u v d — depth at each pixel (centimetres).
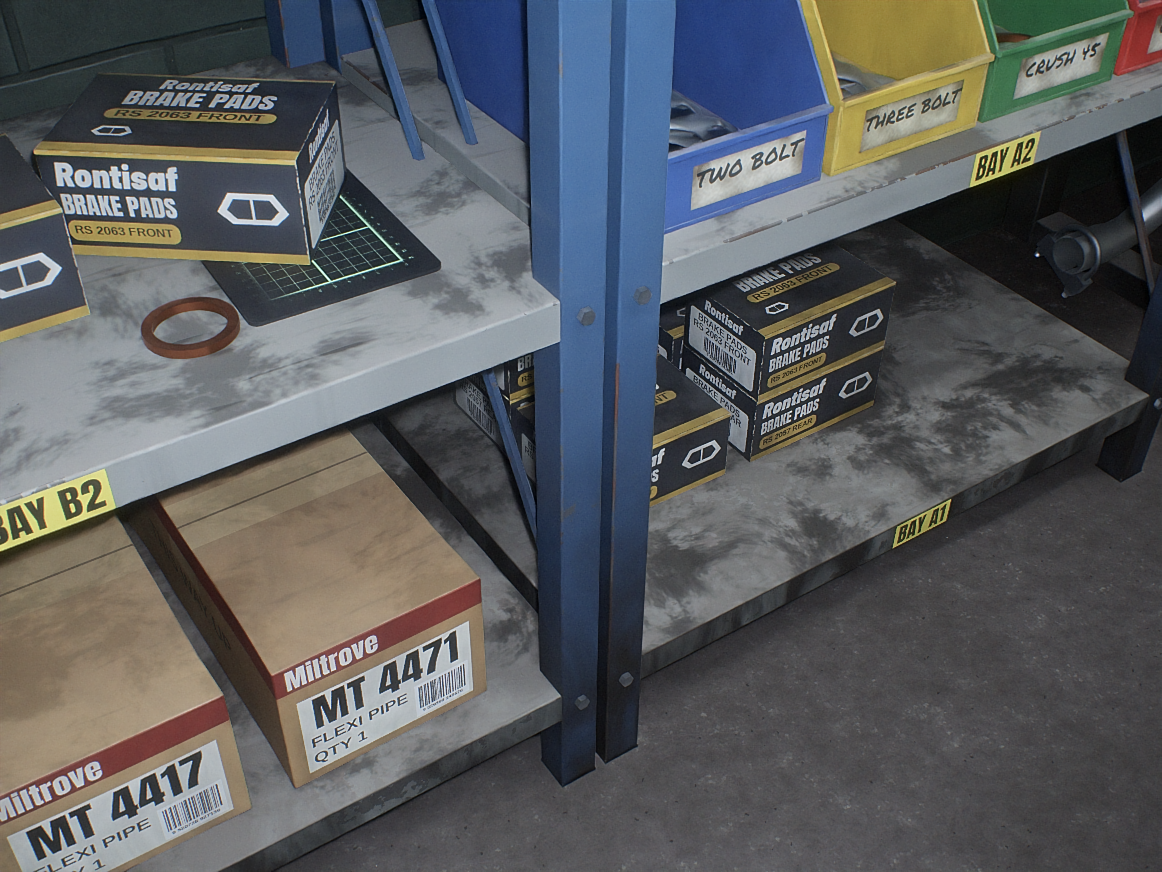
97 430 73.6
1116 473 146.7
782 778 116.1
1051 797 114.7
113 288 84.7
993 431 134.4
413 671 101.0
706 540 121.9
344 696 98.0
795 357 125.3
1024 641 128.6
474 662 105.0
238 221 84.5
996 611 131.6
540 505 97.7
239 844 97.0
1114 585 134.5
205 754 93.2
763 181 92.6
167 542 109.2
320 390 76.9
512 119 100.6
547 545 99.3
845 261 131.0
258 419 75.5
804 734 119.8
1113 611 131.7
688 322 130.7
